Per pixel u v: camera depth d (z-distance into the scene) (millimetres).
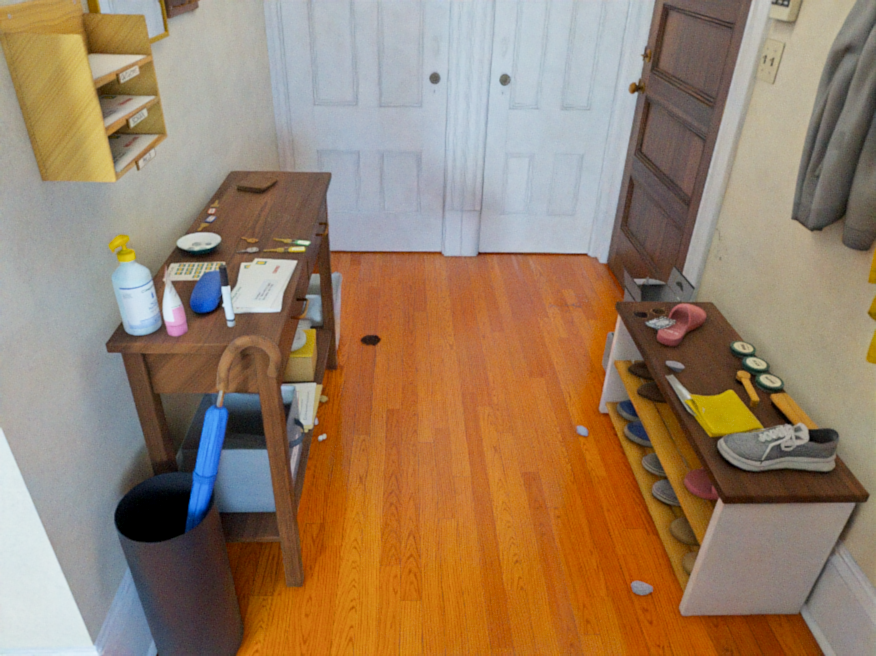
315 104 3145
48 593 1235
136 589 1412
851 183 1476
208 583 1403
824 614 1651
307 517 1959
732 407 1708
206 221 1836
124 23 1261
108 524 1392
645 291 2525
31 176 1101
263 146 2896
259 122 2815
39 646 1321
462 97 3128
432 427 2330
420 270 3399
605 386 2368
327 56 3038
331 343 2547
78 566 1265
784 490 1475
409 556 1848
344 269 3384
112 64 1188
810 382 1741
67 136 1094
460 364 2673
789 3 1791
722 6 2239
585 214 3494
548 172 3363
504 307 3089
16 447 1061
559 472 2153
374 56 3035
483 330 2906
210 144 2110
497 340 2838
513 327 2935
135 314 1297
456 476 2125
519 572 1812
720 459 1557
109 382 1395
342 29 2980
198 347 1310
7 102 1034
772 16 1877
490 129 3234
